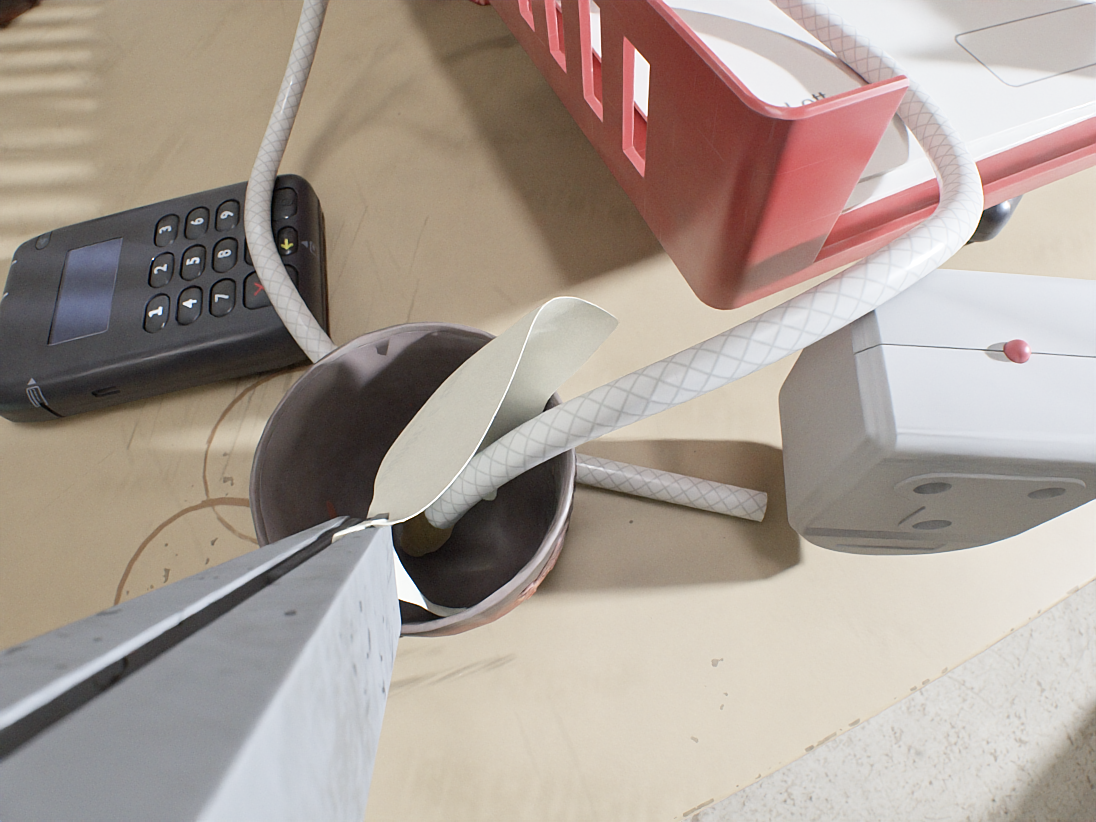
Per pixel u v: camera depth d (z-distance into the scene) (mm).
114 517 212
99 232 242
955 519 142
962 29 198
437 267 253
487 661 186
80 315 224
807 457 150
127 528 210
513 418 169
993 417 112
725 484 199
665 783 169
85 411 225
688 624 188
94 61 339
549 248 255
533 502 188
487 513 195
